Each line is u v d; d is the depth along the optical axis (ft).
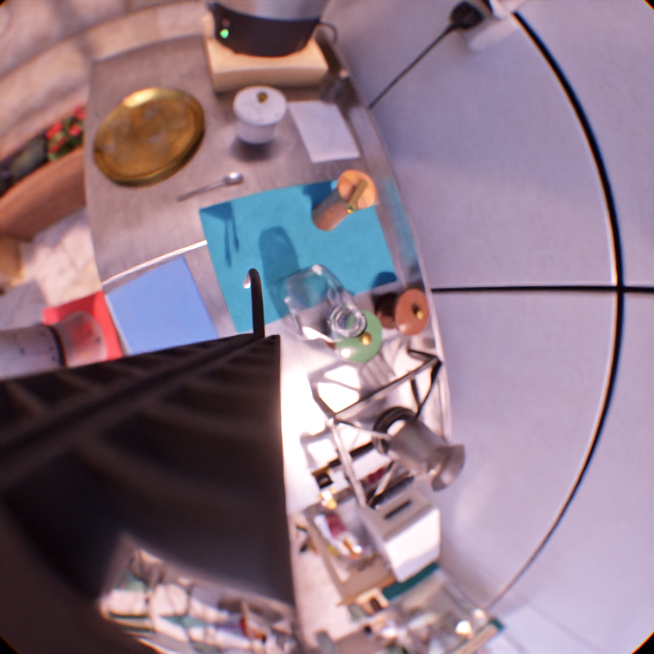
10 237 1.688
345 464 1.346
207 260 1.269
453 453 1.203
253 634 3.044
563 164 0.616
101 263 1.018
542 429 1.140
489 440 1.663
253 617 3.706
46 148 1.391
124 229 1.055
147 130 0.996
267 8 0.574
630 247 0.462
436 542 2.568
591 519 0.649
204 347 0.293
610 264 0.583
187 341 1.245
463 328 1.669
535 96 0.538
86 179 0.890
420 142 1.324
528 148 0.736
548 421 1.089
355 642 6.400
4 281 1.863
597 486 0.675
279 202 1.368
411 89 1.120
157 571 3.377
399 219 1.542
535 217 0.883
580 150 0.504
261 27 0.710
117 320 1.074
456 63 0.752
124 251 1.072
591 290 0.745
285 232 1.403
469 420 1.865
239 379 0.194
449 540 2.743
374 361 1.681
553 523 1.006
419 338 1.828
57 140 1.281
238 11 0.572
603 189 0.512
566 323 0.893
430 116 1.137
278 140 1.335
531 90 0.534
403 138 1.431
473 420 1.814
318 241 1.483
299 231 1.438
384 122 1.497
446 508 2.623
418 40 0.811
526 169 0.806
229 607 4.178
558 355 0.976
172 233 1.174
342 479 1.732
